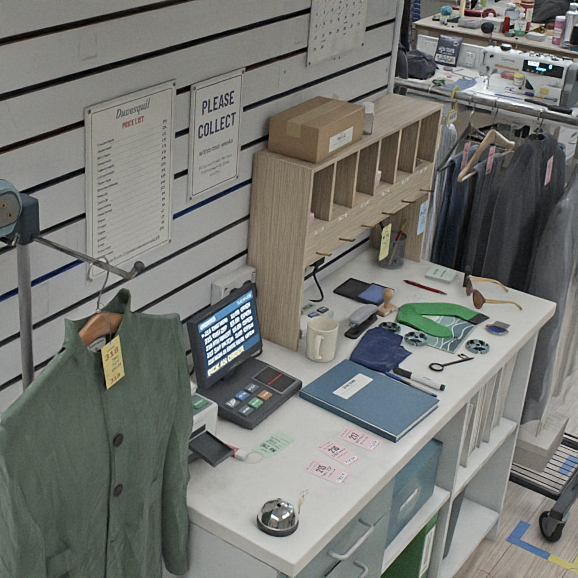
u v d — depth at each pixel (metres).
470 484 3.329
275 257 2.605
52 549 1.764
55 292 2.099
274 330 2.685
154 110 2.178
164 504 2.036
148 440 1.865
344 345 2.703
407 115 2.862
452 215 3.369
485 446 3.033
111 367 1.743
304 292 2.970
